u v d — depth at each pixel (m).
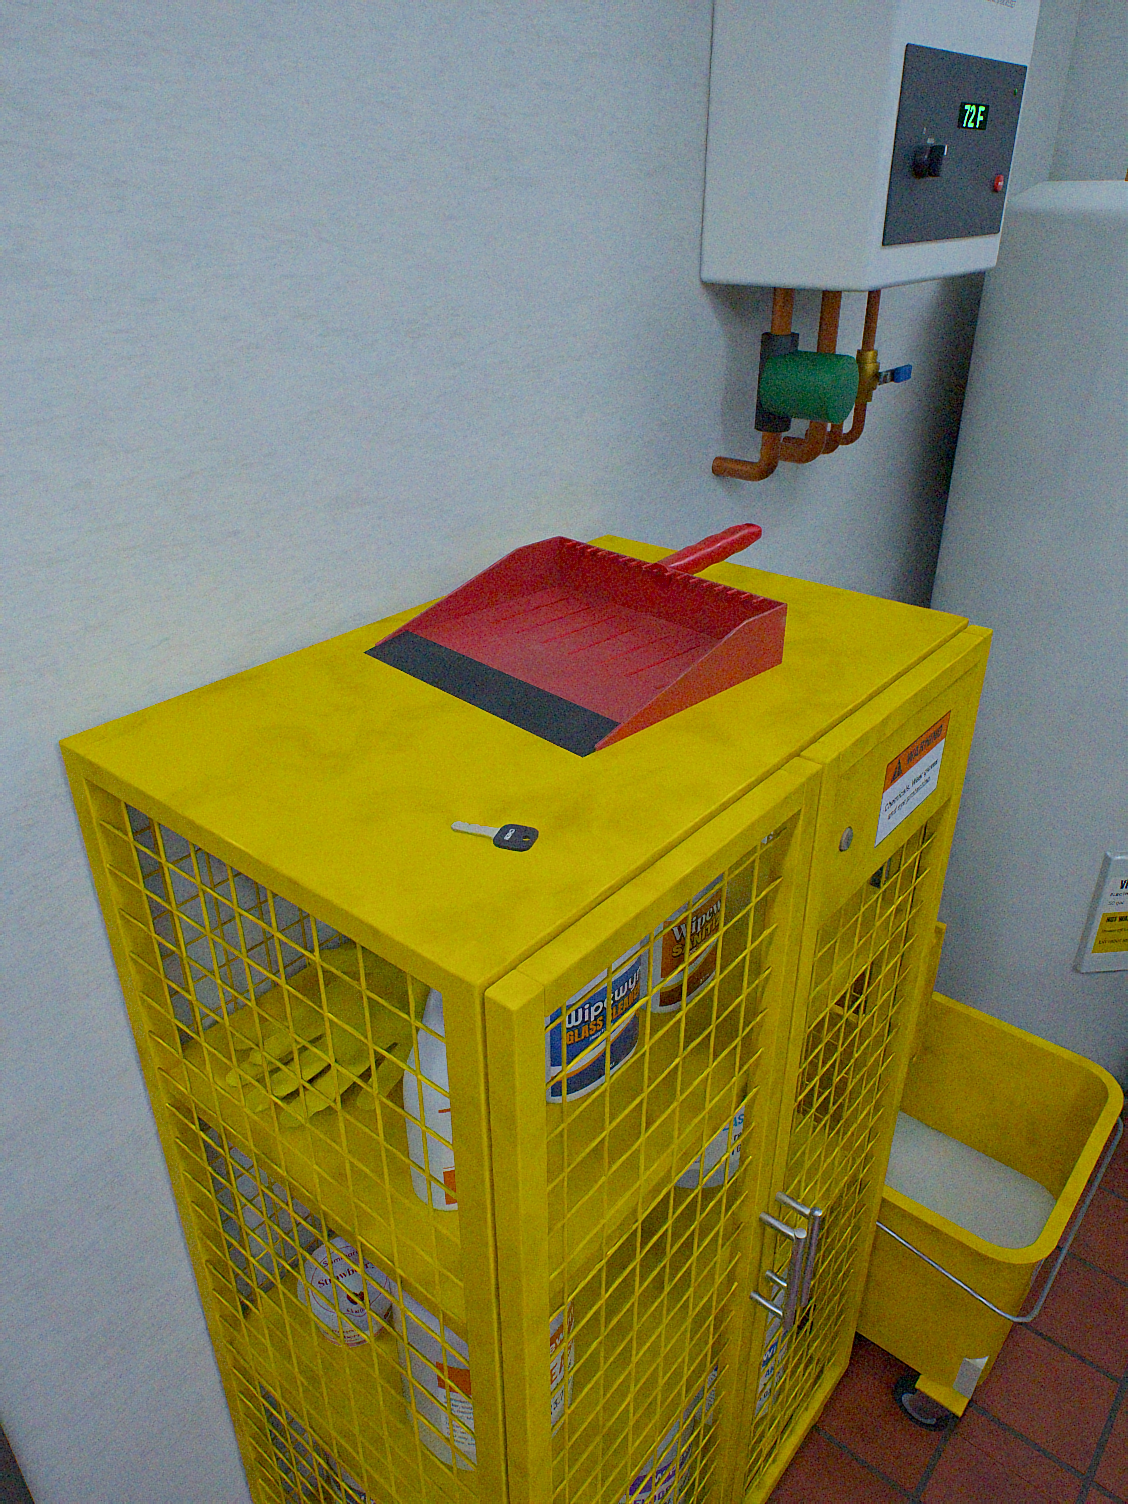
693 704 0.752
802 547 1.491
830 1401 1.444
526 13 0.841
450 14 0.787
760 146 1.024
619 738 0.705
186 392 0.716
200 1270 0.950
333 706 0.755
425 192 0.817
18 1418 0.868
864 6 0.923
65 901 0.760
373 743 0.705
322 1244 1.091
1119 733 1.523
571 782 0.659
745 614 0.826
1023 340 1.423
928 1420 1.392
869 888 1.053
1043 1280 1.600
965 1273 1.236
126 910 0.765
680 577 0.851
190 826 0.628
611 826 0.614
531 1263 0.575
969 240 1.157
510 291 0.917
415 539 0.917
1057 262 1.353
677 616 0.878
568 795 0.645
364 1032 0.843
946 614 0.907
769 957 0.747
